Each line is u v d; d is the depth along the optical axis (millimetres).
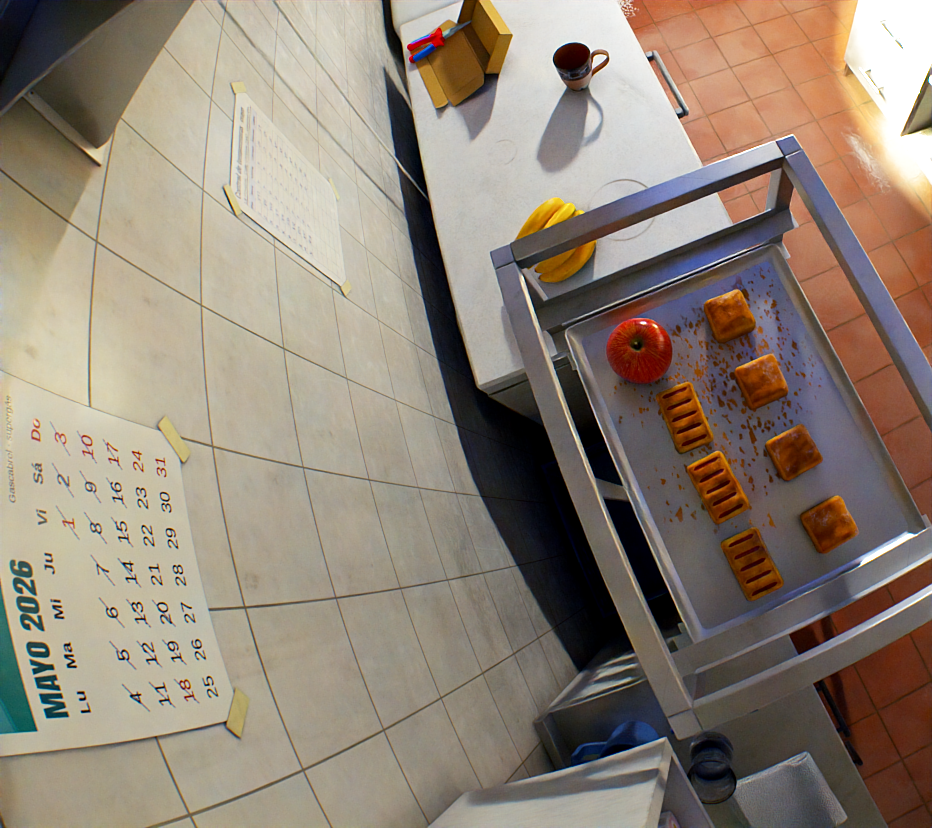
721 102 2447
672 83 1413
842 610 1623
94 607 201
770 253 877
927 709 1467
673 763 496
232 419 461
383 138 1335
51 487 211
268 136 733
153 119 460
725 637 575
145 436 331
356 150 1114
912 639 1574
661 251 1207
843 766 754
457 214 1244
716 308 810
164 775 168
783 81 2499
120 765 139
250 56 730
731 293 822
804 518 694
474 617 778
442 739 513
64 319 279
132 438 315
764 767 757
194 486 368
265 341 575
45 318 258
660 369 749
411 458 844
